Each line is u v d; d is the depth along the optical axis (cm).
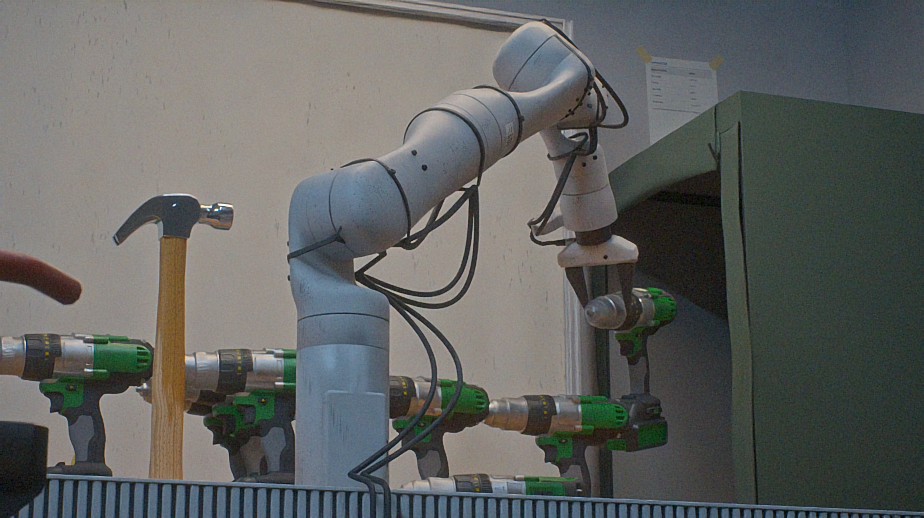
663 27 353.9
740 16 360.8
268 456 224.9
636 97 348.2
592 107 247.2
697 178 328.5
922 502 279.6
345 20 307.7
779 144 285.6
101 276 283.4
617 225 331.9
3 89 284.6
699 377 330.5
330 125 302.2
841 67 366.4
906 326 286.0
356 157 302.7
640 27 352.1
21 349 215.1
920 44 343.8
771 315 277.9
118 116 290.1
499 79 220.9
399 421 240.5
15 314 277.3
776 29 363.0
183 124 293.5
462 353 300.6
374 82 307.0
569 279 262.2
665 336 330.0
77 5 291.6
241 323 288.7
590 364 331.7
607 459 317.9
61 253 281.4
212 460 282.4
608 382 322.8
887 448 279.6
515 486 207.0
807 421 275.8
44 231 281.3
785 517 190.4
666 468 324.0
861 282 285.0
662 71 351.4
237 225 292.4
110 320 282.2
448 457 295.2
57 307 279.3
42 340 216.2
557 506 181.9
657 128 348.0
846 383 279.8
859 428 278.7
